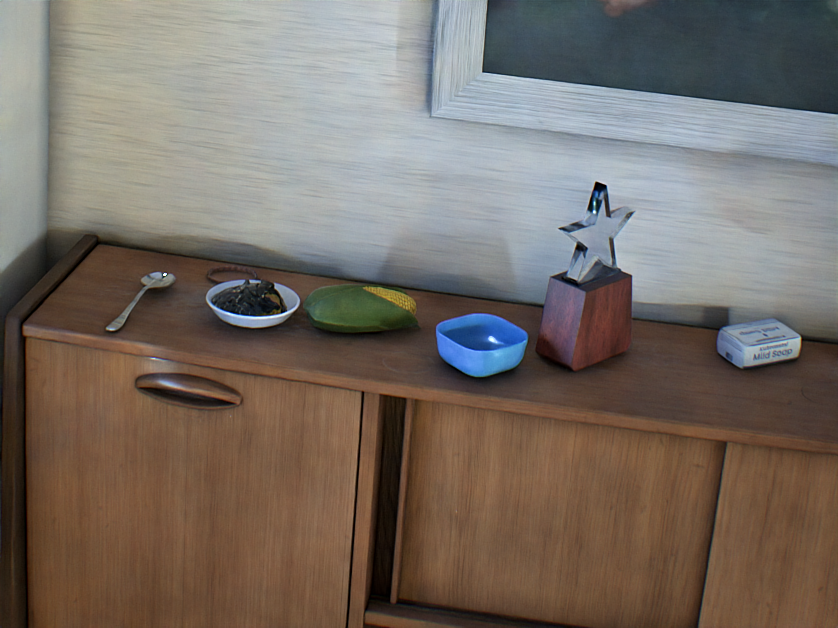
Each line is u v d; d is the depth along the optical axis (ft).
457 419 7.797
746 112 8.093
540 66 8.249
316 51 8.496
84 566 8.196
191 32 8.594
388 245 8.641
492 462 7.811
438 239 8.586
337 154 8.588
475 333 7.972
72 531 8.164
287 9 8.478
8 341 7.937
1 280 8.447
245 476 7.921
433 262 8.616
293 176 8.656
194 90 8.656
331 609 7.993
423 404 7.811
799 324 8.338
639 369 7.883
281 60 8.538
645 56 8.142
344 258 8.699
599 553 7.813
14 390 7.967
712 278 8.370
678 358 8.006
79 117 8.804
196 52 8.612
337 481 7.839
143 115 8.736
